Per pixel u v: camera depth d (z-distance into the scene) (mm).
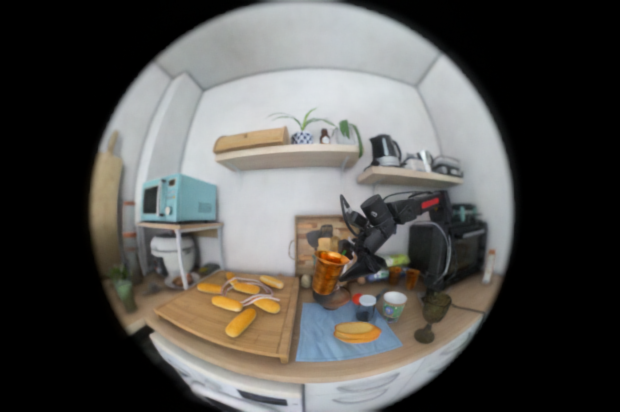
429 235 554
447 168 565
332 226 733
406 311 378
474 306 205
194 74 681
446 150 720
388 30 337
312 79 868
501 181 268
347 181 827
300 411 171
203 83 832
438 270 334
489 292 201
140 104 421
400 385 174
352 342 291
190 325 260
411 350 196
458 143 575
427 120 800
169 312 275
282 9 285
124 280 261
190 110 857
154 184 505
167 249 555
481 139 356
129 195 529
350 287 670
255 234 847
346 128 603
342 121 611
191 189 589
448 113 572
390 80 830
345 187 827
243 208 857
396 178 655
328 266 273
